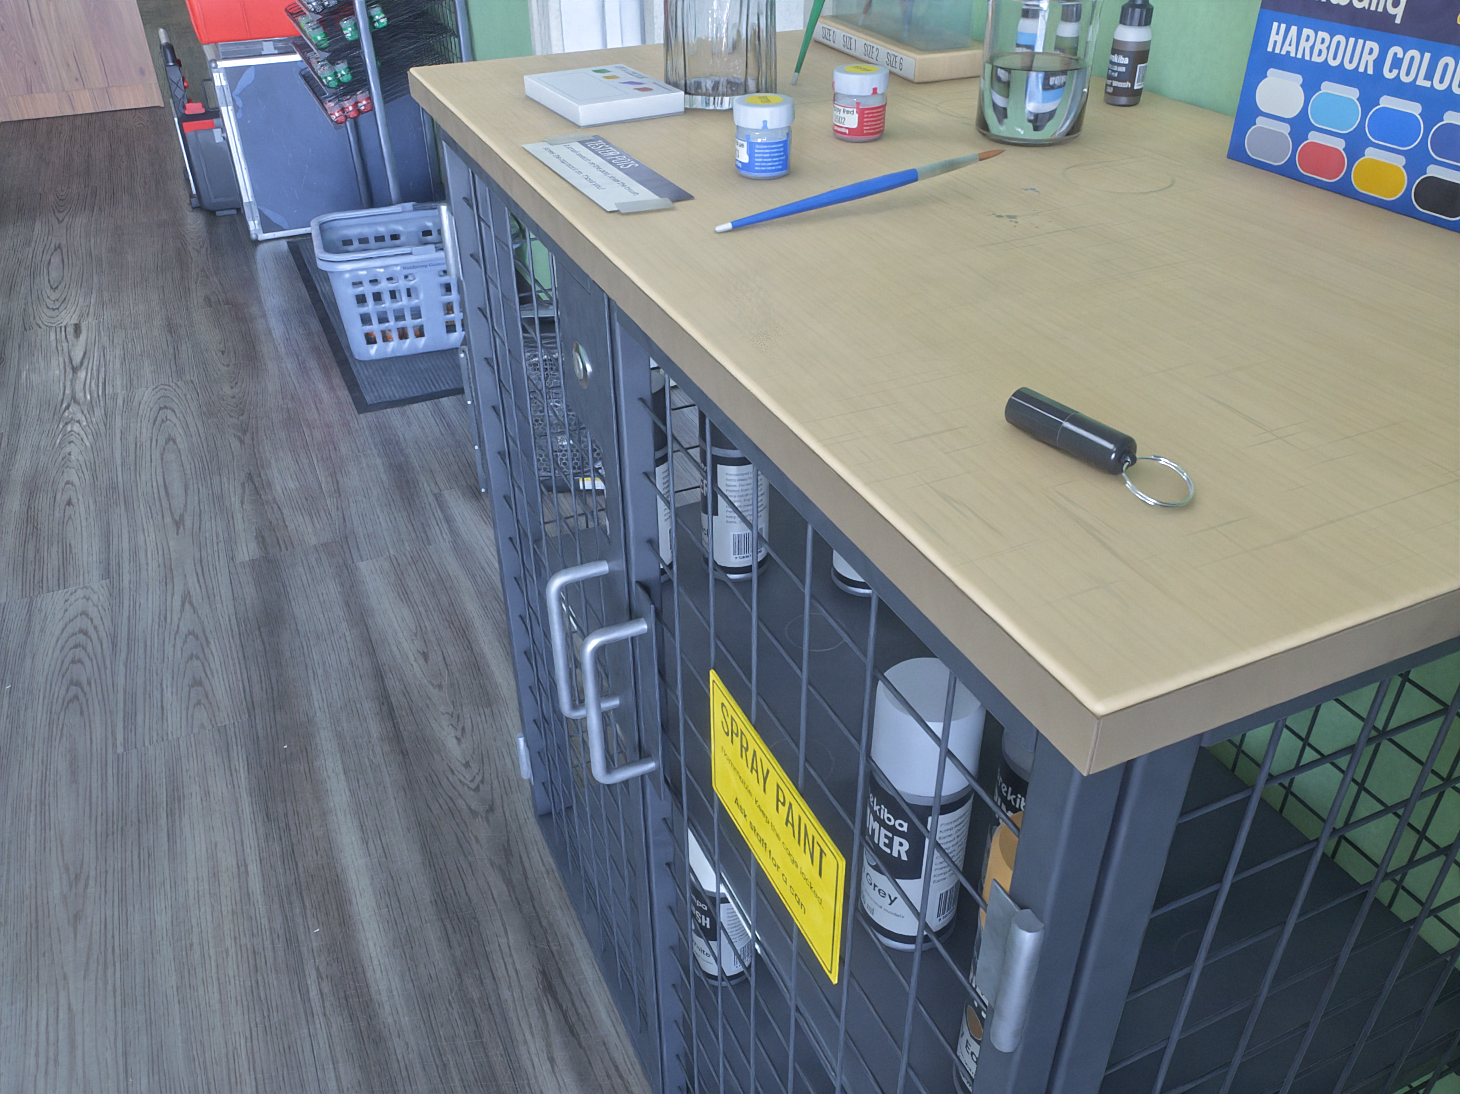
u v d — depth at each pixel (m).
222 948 1.340
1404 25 0.592
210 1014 1.269
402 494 2.172
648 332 0.552
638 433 0.682
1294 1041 0.714
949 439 0.419
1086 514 0.377
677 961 0.929
